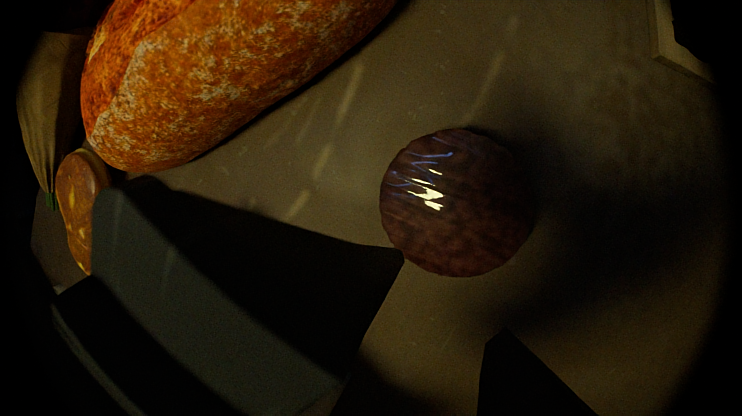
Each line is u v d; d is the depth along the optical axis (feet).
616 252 0.587
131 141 0.573
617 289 0.597
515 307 0.674
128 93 0.483
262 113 0.754
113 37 0.431
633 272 0.579
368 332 0.781
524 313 0.670
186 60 0.462
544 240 0.633
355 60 0.673
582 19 0.518
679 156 0.500
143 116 0.523
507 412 0.234
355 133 0.703
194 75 0.488
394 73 0.657
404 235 0.643
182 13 0.402
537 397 0.217
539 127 0.598
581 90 0.555
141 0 0.407
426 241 0.634
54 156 0.884
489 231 0.596
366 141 0.700
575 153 0.584
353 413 0.851
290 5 0.445
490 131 0.628
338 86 0.694
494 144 0.559
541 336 0.666
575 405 0.177
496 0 0.567
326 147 0.726
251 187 0.796
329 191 0.742
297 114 0.730
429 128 0.660
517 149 0.619
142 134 0.561
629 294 0.588
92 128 0.556
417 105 0.658
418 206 0.623
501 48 0.588
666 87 0.481
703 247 0.501
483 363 0.316
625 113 0.532
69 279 1.293
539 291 0.653
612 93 0.534
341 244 0.180
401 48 0.643
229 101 0.578
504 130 0.620
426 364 0.756
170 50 0.442
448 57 0.622
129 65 0.448
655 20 0.421
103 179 0.857
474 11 0.586
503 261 0.601
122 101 0.493
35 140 0.788
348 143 0.711
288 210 0.778
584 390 0.652
